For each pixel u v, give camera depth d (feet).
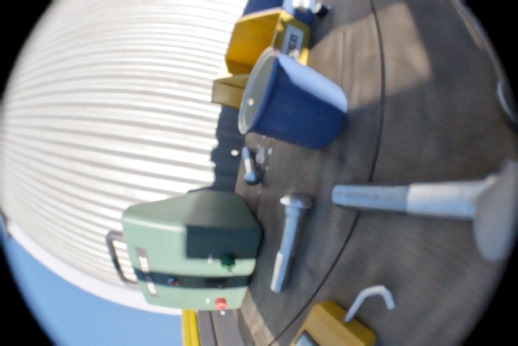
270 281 0.637
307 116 0.367
